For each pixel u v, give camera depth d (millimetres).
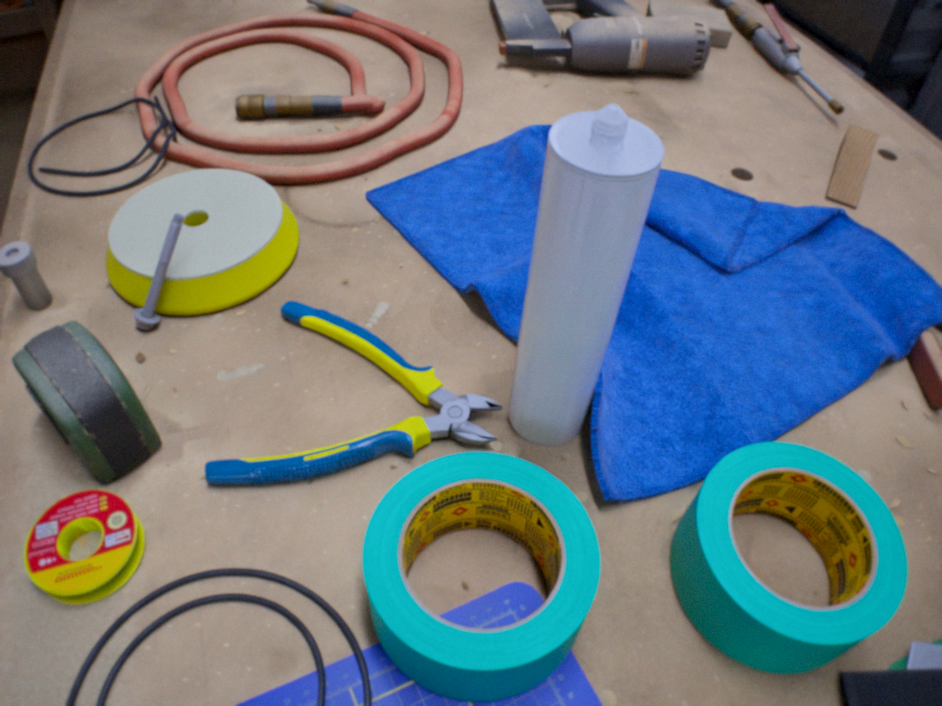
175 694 315
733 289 515
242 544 369
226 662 327
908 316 478
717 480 351
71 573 334
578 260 305
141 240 482
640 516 392
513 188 583
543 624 295
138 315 456
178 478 393
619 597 360
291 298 493
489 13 837
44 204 555
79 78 699
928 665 328
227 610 345
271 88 691
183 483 391
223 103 668
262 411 428
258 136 628
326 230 545
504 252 529
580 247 300
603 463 393
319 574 361
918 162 669
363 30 768
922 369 463
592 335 345
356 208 565
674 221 541
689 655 340
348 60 709
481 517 372
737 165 638
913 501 404
